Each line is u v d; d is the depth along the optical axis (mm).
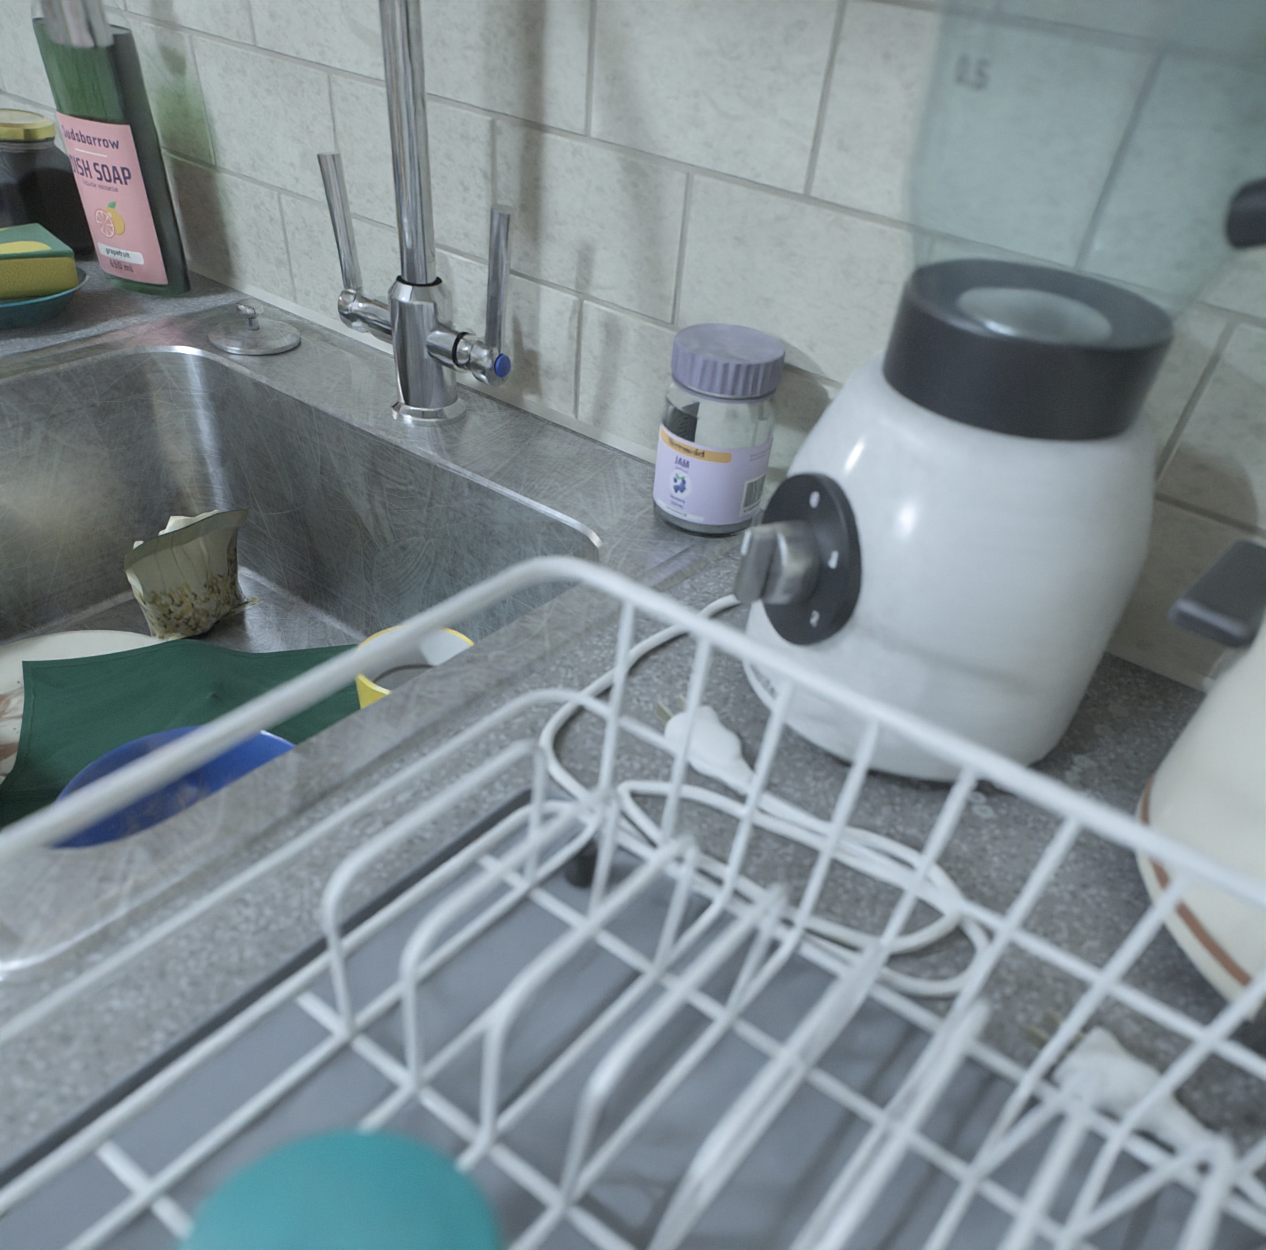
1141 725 494
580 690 474
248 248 785
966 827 429
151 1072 303
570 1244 283
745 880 387
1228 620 340
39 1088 306
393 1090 312
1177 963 384
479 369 608
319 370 708
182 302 784
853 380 391
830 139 484
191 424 752
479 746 439
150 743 576
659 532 585
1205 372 445
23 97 852
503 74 569
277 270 779
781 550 390
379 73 620
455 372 655
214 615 759
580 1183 271
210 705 676
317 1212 173
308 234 736
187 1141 294
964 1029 227
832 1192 276
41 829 210
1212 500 471
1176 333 443
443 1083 316
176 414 746
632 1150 305
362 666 263
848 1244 290
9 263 689
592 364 646
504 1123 282
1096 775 463
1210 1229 198
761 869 401
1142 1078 326
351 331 764
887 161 474
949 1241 293
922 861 286
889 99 459
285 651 757
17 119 768
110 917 350
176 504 787
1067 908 400
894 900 395
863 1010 350
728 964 360
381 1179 178
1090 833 433
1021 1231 193
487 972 348
